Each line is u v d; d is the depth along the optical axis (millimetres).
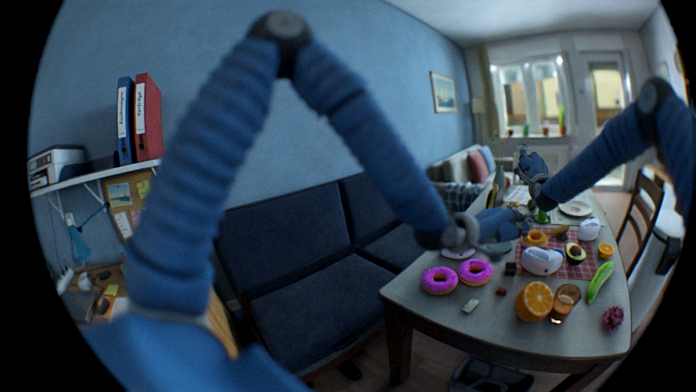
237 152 195
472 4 1640
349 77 263
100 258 294
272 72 217
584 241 378
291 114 1132
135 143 440
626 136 121
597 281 187
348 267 1057
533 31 1973
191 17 676
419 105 2007
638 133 94
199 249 158
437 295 440
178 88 699
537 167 509
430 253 645
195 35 716
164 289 103
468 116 3020
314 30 1204
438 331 364
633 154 113
